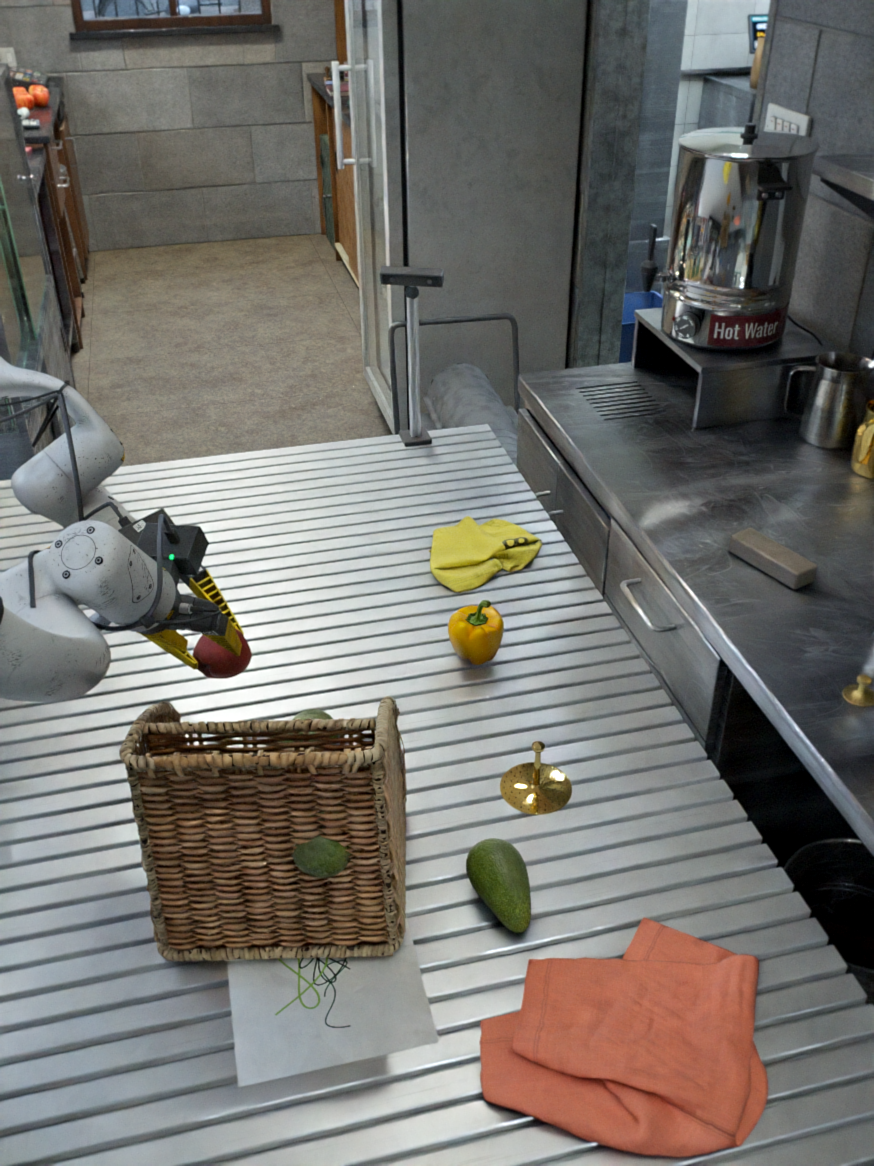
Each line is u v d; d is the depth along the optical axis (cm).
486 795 143.2
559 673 164.6
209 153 589.8
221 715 157.0
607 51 318.8
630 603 191.4
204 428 412.5
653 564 178.6
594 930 125.2
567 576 186.9
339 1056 112.0
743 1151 104.2
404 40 309.3
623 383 233.4
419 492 212.1
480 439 231.4
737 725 166.6
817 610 162.1
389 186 330.3
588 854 134.6
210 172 595.2
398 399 369.8
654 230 205.9
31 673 92.0
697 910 128.1
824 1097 107.9
